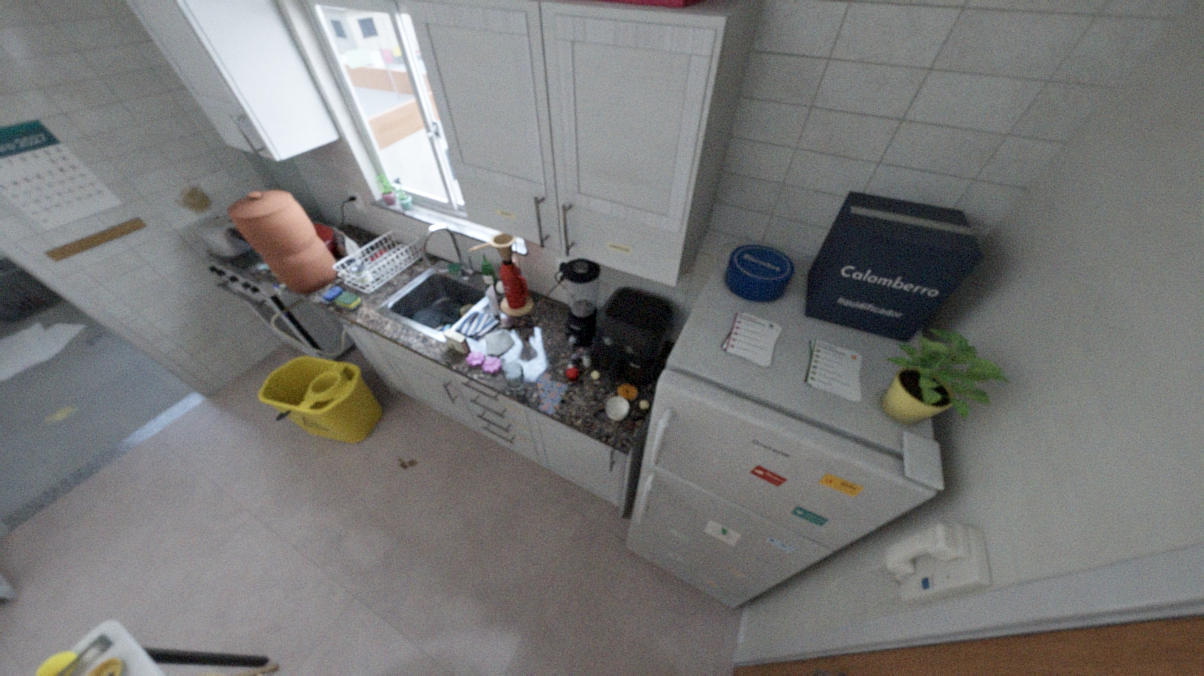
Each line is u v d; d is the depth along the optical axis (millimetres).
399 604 1772
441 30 912
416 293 2019
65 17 1631
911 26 779
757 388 836
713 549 1364
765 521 1048
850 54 847
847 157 974
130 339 2119
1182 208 517
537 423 1690
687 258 1116
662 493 1246
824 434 765
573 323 1635
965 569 617
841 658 898
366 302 1903
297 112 1676
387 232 2262
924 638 674
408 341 1726
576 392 1543
